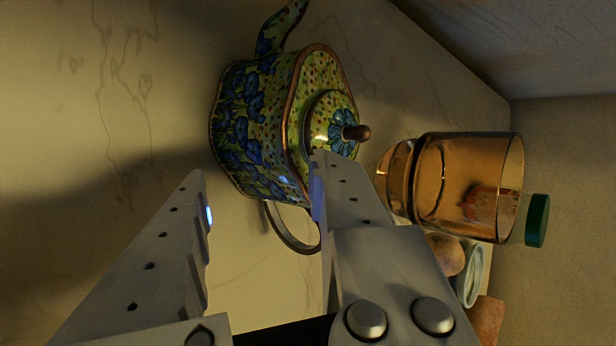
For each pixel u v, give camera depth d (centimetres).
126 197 12.7
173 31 13.3
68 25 10.8
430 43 31.2
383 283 5.1
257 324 18.8
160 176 13.6
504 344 64.3
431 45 31.5
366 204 8.3
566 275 57.5
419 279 5.1
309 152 12.0
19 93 10.1
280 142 11.8
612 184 53.2
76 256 11.7
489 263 62.3
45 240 11.0
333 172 9.8
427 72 31.5
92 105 11.5
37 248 10.9
